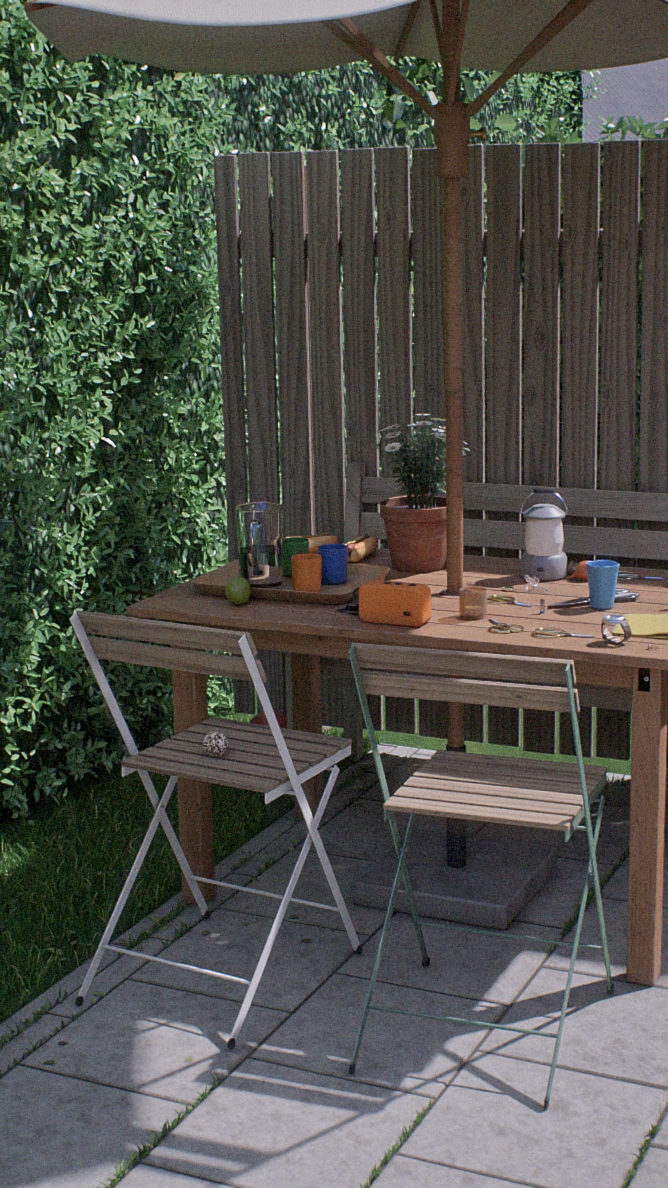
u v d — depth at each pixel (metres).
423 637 3.546
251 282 4.931
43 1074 3.258
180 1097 3.162
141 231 4.840
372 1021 3.436
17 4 4.008
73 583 4.453
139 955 3.527
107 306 4.630
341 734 5.165
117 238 4.742
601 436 4.580
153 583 5.092
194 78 4.794
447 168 3.660
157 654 3.378
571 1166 2.909
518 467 4.702
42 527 4.432
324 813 4.586
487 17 4.111
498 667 3.035
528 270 4.565
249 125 5.394
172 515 5.008
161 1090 3.189
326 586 3.976
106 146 4.547
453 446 3.813
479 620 3.656
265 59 4.215
